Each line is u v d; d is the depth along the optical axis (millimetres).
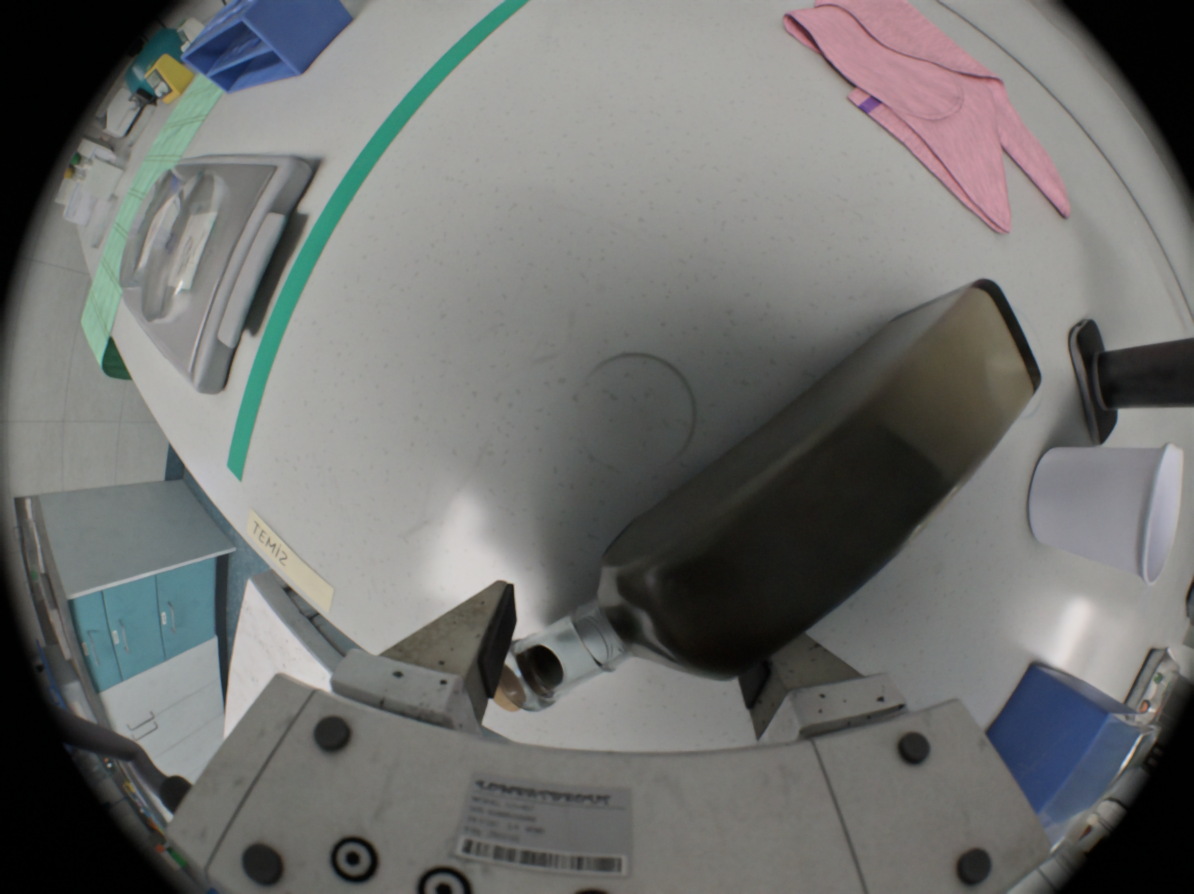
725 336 121
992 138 92
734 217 120
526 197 124
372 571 132
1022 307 111
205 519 1112
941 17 100
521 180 124
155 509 892
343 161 129
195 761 806
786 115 116
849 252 117
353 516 132
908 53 100
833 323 119
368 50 127
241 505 137
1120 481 62
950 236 113
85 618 356
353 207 129
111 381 647
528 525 127
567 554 126
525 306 125
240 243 113
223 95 138
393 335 128
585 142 122
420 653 70
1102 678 105
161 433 982
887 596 120
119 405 714
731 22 115
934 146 104
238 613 1161
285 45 101
